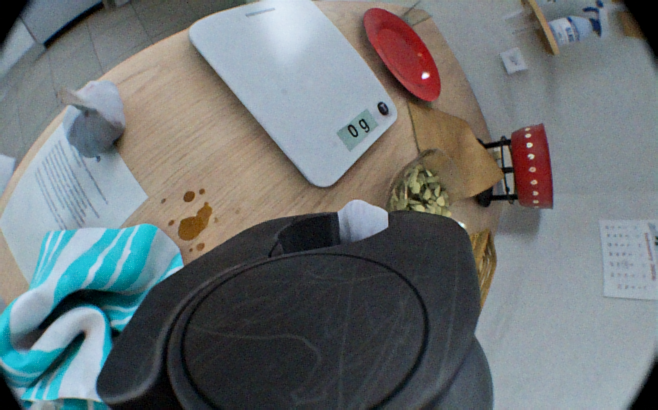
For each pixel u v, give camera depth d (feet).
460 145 1.221
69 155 0.260
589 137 0.808
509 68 1.104
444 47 1.321
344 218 0.428
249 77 0.482
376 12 0.772
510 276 1.339
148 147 0.401
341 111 0.638
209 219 0.493
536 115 1.219
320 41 0.598
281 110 0.534
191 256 0.465
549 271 1.050
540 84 0.999
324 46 0.607
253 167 0.554
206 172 0.488
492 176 1.108
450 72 1.294
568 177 1.215
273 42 0.511
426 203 0.898
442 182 0.857
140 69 0.356
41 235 0.199
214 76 0.481
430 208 0.845
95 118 0.231
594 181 0.927
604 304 0.439
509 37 0.939
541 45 0.745
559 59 0.683
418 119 0.925
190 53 0.432
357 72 0.680
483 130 1.610
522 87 1.172
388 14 0.826
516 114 1.397
